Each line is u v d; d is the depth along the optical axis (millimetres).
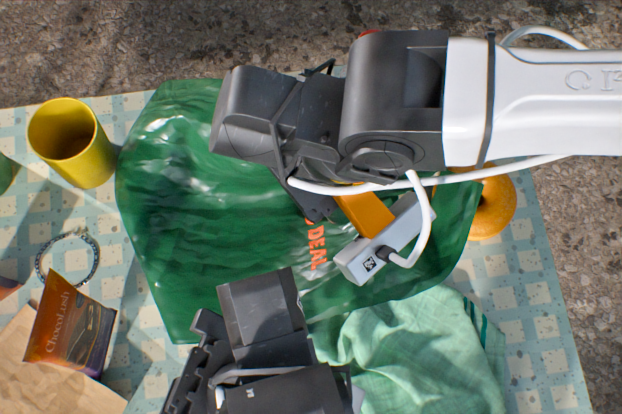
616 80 374
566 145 404
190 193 788
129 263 777
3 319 757
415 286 722
